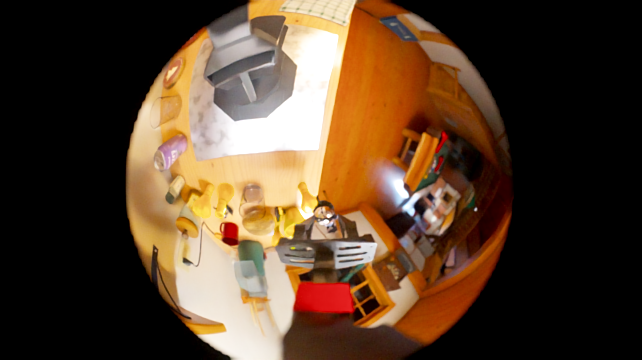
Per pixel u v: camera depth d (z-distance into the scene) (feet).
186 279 0.337
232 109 0.624
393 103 4.298
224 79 0.251
